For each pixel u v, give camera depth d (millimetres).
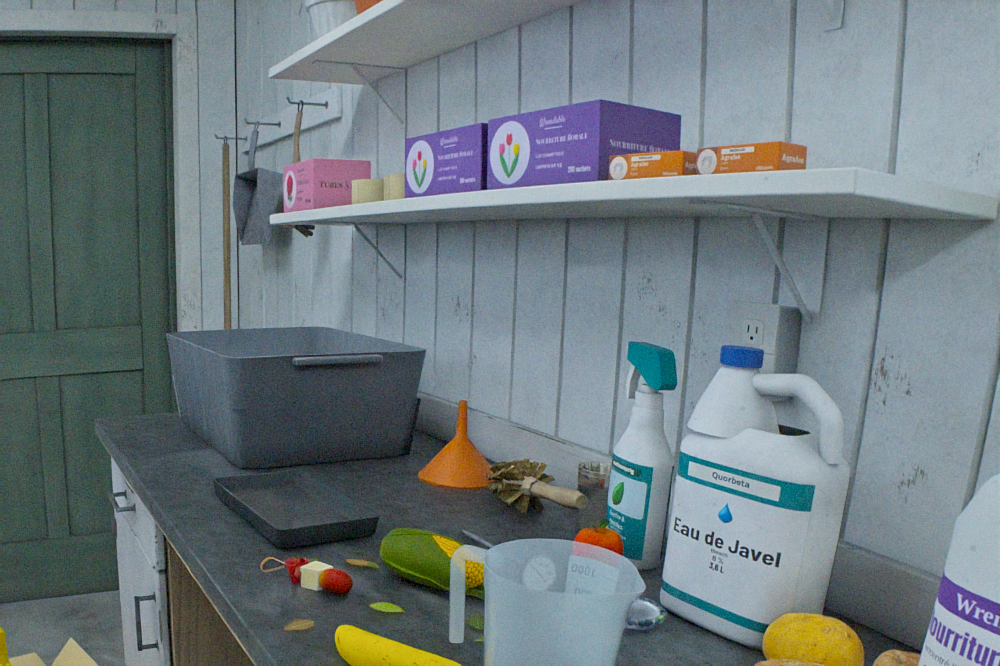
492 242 1463
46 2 2469
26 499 3046
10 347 2862
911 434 755
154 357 3036
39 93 2639
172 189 2849
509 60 1323
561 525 1159
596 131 879
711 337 1010
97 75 2689
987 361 667
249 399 1408
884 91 720
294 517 1197
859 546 822
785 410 911
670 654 772
